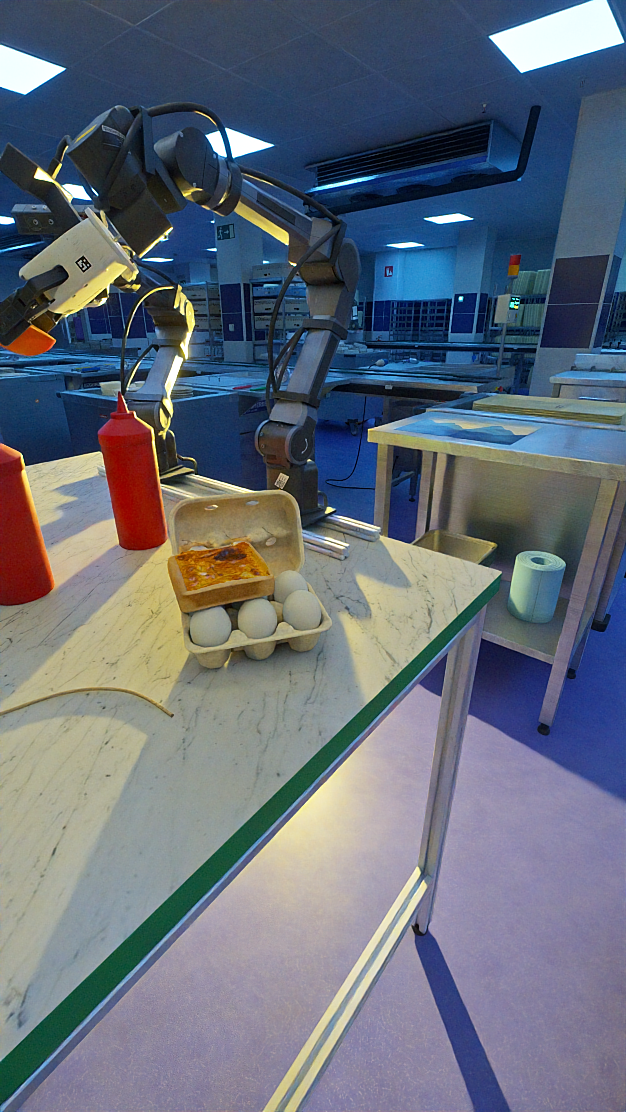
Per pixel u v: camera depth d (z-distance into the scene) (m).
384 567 0.715
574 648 1.488
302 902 1.119
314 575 0.694
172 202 0.552
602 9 2.463
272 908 1.108
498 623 1.614
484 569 0.706
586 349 3.932
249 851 0.389
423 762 1.471
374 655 0.527
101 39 2.690
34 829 0.349
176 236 8.803
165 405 1.034
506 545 1.920
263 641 0.486
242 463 2.807
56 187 0.512
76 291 0.526
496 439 1.412
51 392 3.440
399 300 10.528
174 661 0.520
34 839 0.342
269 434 0.788
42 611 0.613
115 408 2.232
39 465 1.251
